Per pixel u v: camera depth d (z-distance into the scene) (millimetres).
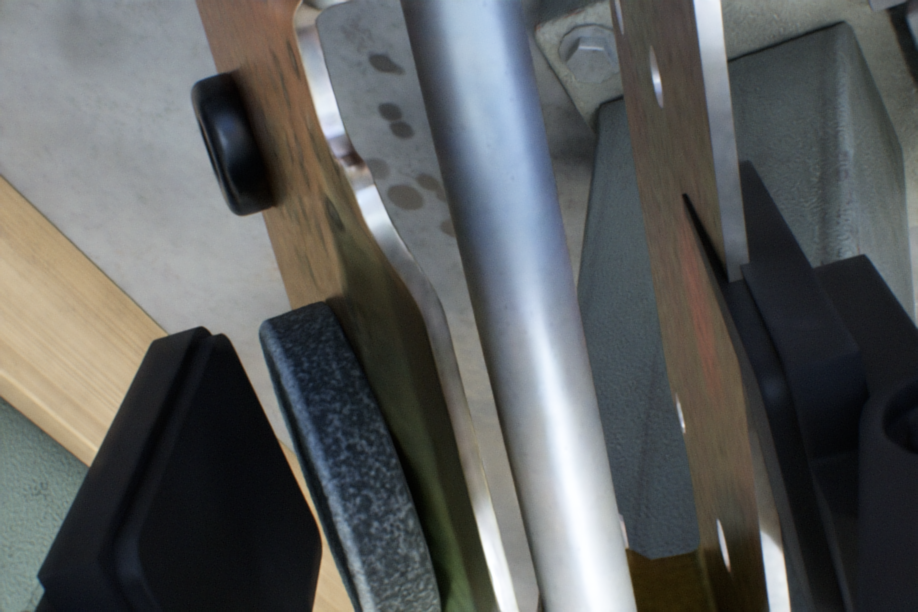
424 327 89
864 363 94
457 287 615
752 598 127
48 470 627
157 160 586
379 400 112
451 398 92
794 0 423
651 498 330
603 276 402
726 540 143
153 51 534
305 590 126
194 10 512
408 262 87
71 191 615
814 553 91
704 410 138
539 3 469
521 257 106
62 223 636
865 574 67
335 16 500
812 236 362
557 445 115
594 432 117
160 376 115
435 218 580
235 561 110
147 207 613
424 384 99
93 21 527
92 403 633
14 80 563
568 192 551
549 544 121
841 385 83
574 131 523
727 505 133
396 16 494
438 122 102
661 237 150
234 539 112
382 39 505
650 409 352
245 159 141
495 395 115
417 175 560
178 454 105
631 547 323
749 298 94
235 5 115
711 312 113
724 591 159
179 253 636
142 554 93
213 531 108
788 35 434
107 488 99
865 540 69
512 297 107
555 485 117
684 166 112
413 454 110
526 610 867
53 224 638
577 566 121
